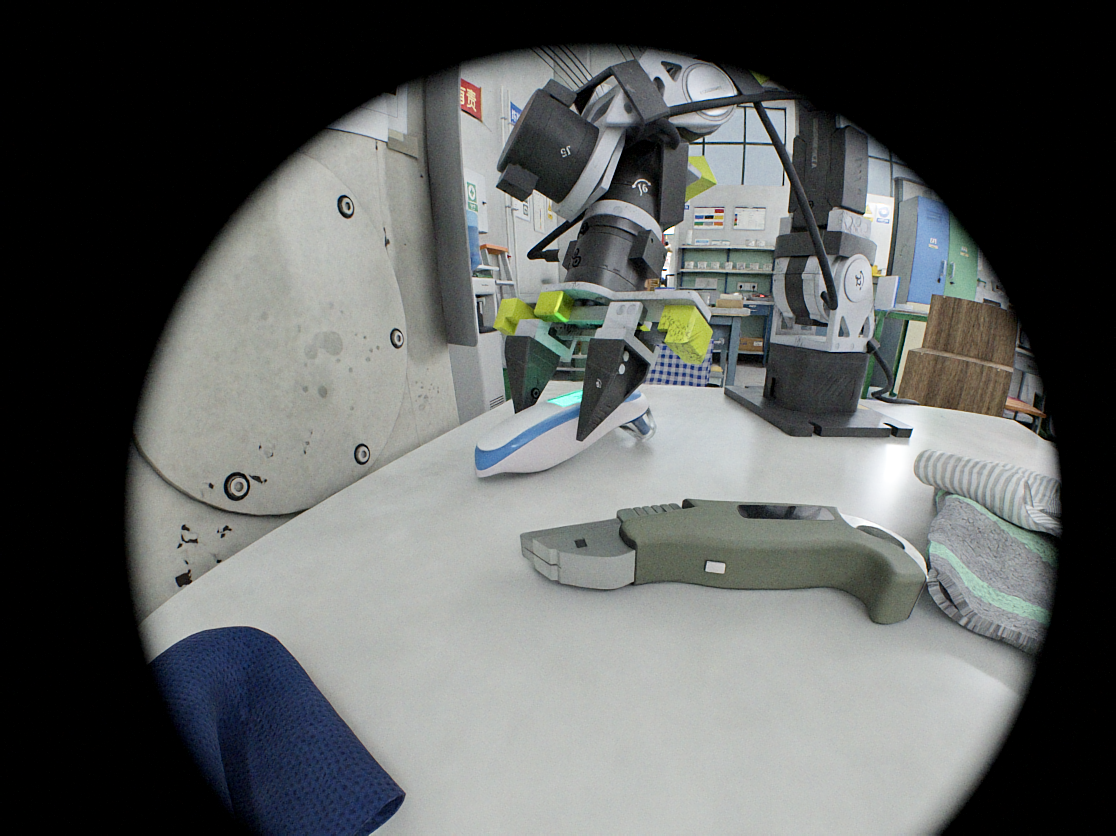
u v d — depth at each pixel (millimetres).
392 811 89
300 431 267
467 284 373
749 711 116
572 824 90
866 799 90
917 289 2813
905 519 216
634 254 249
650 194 248
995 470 179
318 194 240
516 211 3448
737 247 5077
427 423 415
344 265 278
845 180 290
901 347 2905
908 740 103
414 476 276
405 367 363
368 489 258
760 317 5641
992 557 159
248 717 103
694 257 5500
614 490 252
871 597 148
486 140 2802
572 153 222
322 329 271
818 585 162
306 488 278
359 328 304
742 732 110
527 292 3925
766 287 5437
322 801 81
